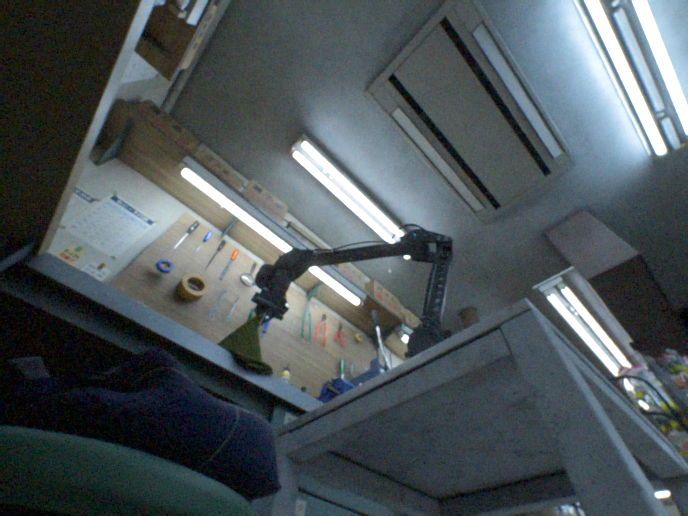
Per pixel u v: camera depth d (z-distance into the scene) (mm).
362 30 1637
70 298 544
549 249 2367
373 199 2216
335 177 2089
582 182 2042
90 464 184
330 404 445
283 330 1572
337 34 1655
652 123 1752
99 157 1410
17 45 327
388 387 380
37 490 173
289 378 1343
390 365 2127
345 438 412
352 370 1709
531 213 2199
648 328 2040
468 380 314
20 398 242
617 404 324
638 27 1529
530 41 1617
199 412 248
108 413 225
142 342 586
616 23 1528
